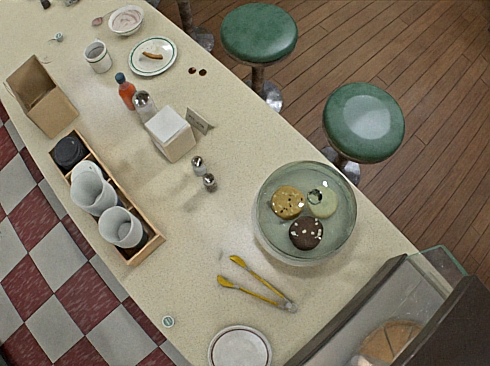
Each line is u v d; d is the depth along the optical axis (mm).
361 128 1436
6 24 1357
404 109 2227
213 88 1217
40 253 1956
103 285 1909
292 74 2295
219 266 1046
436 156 2131
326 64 2321
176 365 1785
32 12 1369
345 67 2316
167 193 1110
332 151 2120
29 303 1863
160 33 1294
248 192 1110
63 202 1101
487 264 1921
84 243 1979
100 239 1067
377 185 2077
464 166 2112
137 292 1021
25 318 1833
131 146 1156
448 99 2257
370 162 1456
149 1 2479
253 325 995
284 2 2491
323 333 908
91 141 1164
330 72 2303
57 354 1777
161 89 1218
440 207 2034
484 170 2104
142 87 1222
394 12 2486
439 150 2144
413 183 2080
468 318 411
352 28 2421
